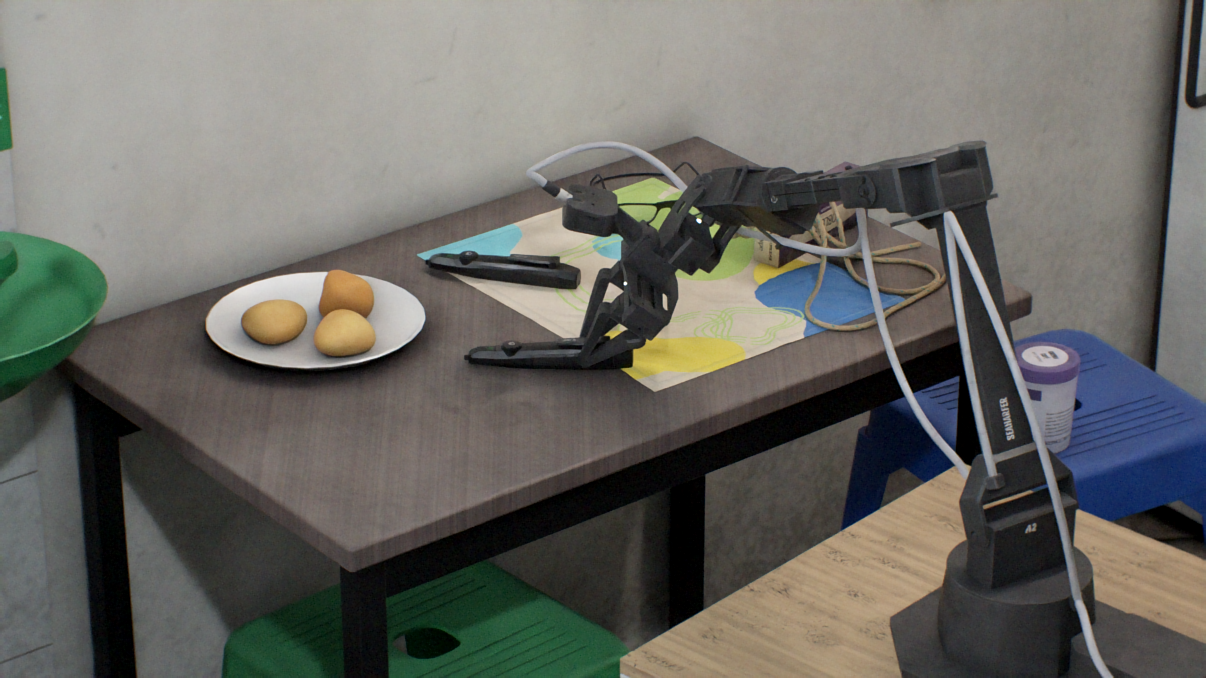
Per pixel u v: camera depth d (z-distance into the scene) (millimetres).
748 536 3992
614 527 3840
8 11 3084
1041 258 4151
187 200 3290
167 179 3266
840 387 3247
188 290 3331
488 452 3034
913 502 3108
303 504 2948
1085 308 4242
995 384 2794
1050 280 4178
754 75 3722
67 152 3181
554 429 3074
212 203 3311
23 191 3165
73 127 3175
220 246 3336
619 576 3875
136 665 3463
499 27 3463
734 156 3641
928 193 2776
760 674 2840
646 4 3581
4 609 3318
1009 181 4061
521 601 3354
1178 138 4180
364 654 2959
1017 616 2791
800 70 3765
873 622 2916
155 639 3466
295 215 3382
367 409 3109
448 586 3380
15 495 3276
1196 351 4262
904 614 2911
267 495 2967
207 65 3247
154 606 3449
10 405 3234
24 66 3116
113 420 3266
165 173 3262
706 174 3086
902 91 3883
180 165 3270
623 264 3109
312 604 3346
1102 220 4200
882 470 3782
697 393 3138
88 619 3401
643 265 3115
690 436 3093
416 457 3026
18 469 3268
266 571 3529
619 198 3538
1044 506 2816
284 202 3367
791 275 3368
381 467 3009
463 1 3421
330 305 3243
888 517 3083
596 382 3159
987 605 2797
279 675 3231
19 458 3264
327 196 3400
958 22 3902
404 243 3438
